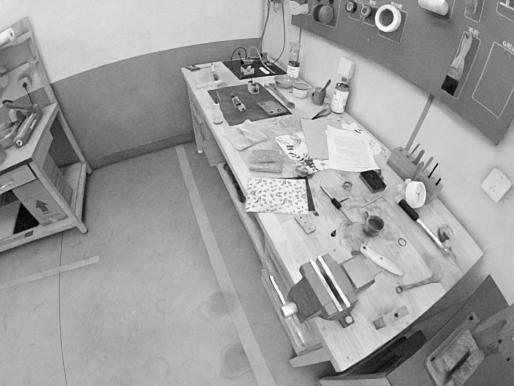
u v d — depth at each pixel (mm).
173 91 1921
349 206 801
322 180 881
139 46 1529
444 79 607
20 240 1381
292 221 760
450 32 532
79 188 1749
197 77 1517
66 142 1790
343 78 1073
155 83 1803
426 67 687
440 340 503
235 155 966
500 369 384
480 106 544
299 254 684
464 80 566
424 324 920
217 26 1646
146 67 1673
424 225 719
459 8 451
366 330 533
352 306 560
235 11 1599
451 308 759
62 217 1515
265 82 1454
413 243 699
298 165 907
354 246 699
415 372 458
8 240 1365
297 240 714
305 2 1089
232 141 1022
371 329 534
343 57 1100
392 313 507
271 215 774
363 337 522
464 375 383
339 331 537
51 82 1386
